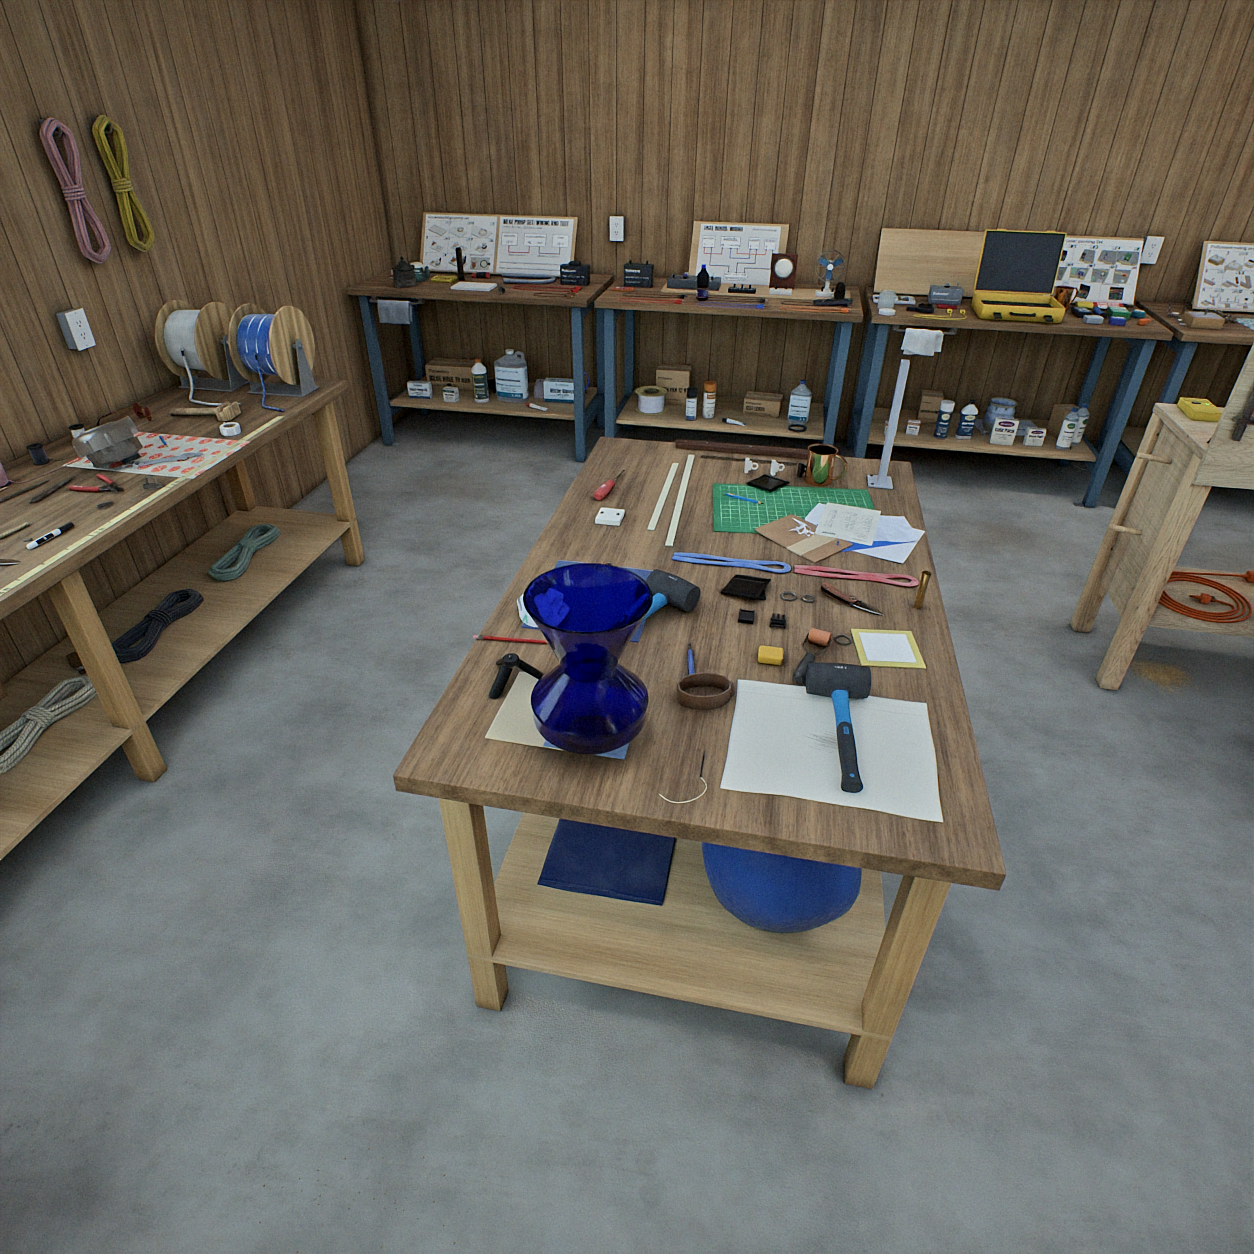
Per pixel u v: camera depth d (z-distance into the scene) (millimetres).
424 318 4837
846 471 2422
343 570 3480
